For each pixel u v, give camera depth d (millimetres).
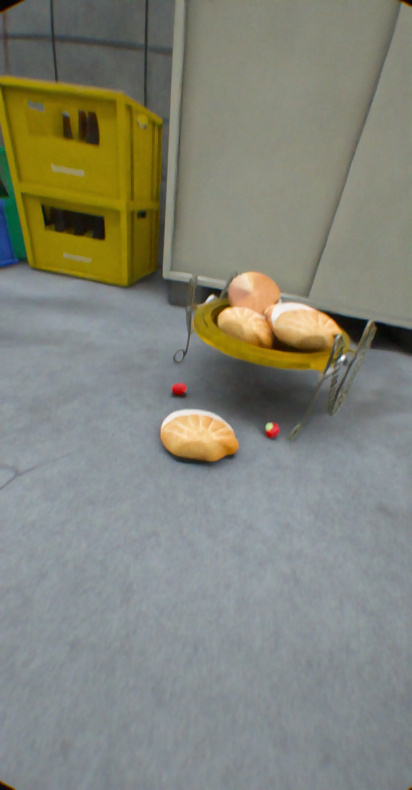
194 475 496
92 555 370
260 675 300
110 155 1008
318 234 943
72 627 310
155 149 1225
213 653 309
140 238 1280
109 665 290
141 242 1300
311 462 559
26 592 329
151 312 1062
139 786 234
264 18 720
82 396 623
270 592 364
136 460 504
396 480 551
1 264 1222
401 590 388
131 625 318
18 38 1212
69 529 392
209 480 492
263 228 964
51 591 333
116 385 672
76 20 1144
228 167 894
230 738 263
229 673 298
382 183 825
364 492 517
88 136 1345
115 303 1086
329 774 252
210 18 737
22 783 223
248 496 476
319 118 798
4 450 482
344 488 518
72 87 920
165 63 1166
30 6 1134
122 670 288
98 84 1240
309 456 571
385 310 1002
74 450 502
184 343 895
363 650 329
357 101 767
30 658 286
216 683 290
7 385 617
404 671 319
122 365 745
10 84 945
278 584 373
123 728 259
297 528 441
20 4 1129
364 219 877
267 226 959
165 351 836
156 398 653
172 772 242
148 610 331
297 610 352
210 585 361
